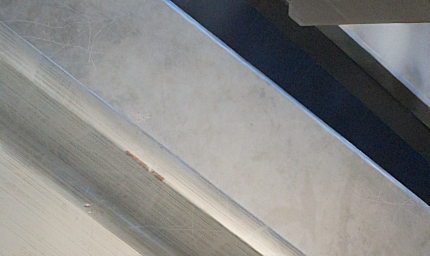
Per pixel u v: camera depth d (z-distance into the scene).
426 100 0.450
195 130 0.316
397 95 0.459
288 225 0.319
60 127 0.270
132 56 0.315
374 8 0.062
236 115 0.323
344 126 1.003
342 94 1.014
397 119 0.476
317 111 0.996
